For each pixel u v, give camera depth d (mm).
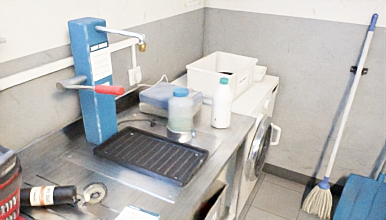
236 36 2036
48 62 1068
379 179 1853
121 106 1444
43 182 1003
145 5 1470
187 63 2022
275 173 2358
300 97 2013
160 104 1397
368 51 1723
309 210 2040
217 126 1346
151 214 889
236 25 2005
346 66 1809
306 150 2157
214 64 1911
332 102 1934
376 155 1948
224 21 2031
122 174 1042
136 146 1181
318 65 1878
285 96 2057
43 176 1029
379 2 1602
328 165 1929
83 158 1115
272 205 2085
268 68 2028
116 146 1180
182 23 1829
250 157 1738
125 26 1379
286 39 1899
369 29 1648
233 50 2087
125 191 978
